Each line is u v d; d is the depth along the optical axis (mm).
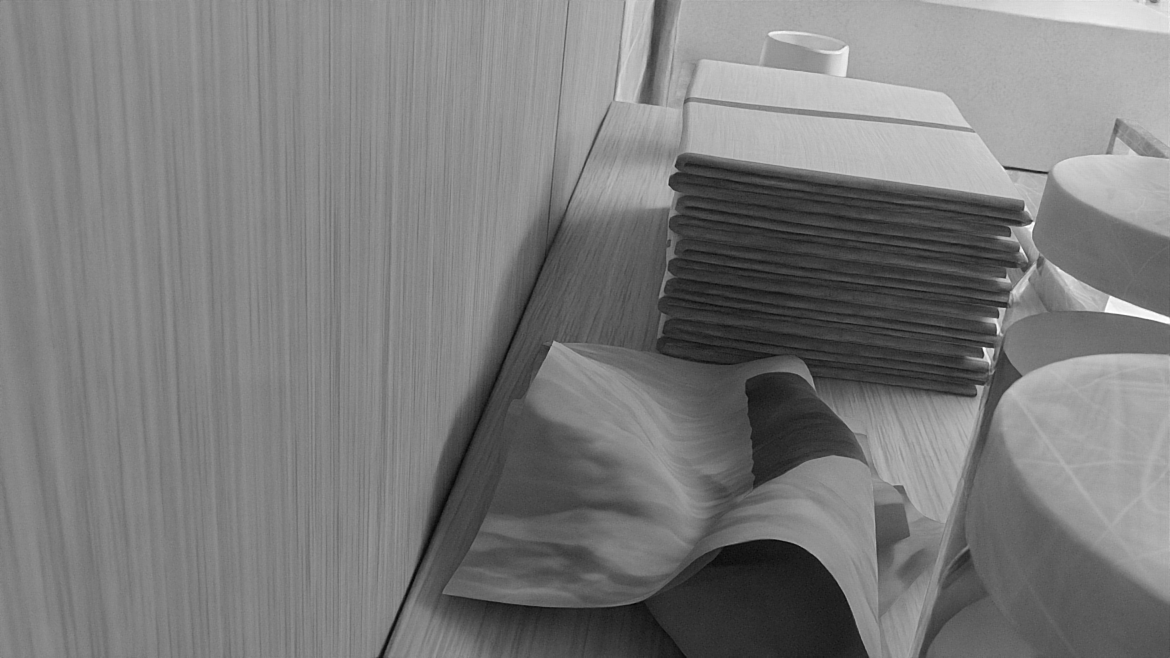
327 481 266
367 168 263
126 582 165
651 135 935
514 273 545
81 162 136
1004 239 526
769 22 1611
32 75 124
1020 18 1575
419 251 330
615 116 979
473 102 381
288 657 253
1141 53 1579
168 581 180
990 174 548
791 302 542
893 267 536
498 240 480
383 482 325
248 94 185
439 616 368
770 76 704
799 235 531
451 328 399
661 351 559
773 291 548
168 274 165
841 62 849
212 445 191
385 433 319
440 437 407
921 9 1583
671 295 547
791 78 707
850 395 544
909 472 484
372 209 272
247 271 196
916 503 462
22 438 132
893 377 558
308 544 257
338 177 241
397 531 354
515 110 476
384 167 278
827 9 1596
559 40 593
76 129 134
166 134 158
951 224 521
